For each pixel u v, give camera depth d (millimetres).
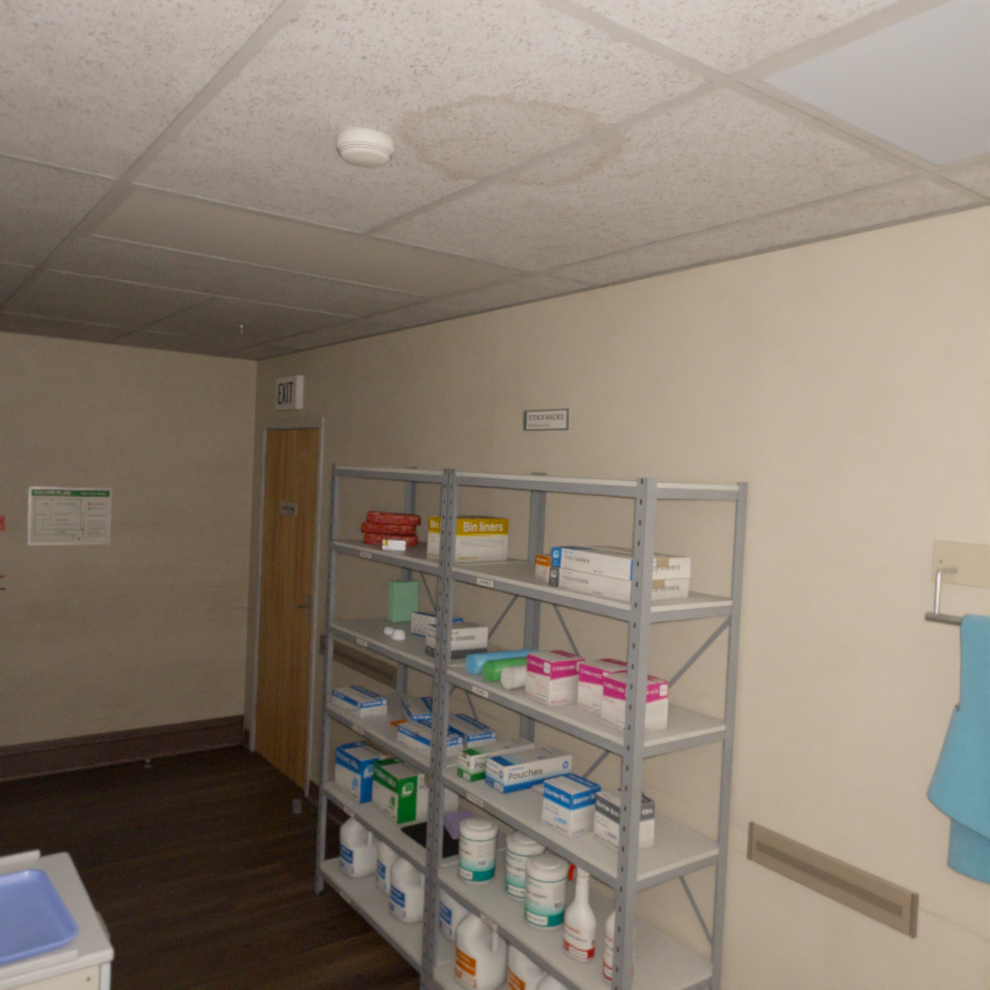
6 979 1570
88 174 1909
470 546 2962
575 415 2920
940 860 1897
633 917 2144
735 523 2347
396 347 3942
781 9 1123
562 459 2971
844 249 2115
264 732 5179
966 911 1850
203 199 2056
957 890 1866
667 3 1121
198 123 1599
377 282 2915
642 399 2665
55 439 4755
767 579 2279
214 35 1262
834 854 2106
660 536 2593
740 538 2312
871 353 2053
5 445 4615
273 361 5172
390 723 3317
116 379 4923
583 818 2380
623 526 2722
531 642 3055
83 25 1250
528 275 2700
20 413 4648
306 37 1256
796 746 2198
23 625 4710
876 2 1096
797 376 2217
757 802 2291
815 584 2163
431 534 3026
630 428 2705
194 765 5019
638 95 1397
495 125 1545
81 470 4840
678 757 2518
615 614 2177
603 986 2249
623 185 1833
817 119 1447
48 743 4795
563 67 1312
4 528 4629
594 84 1365
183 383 5143
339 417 4416
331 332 4098
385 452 4008
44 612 4767
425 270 2704
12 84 1464
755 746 2300
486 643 3037
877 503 2033
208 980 2965
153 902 3465
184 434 5162
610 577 2242
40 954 1647
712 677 2422
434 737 2861
